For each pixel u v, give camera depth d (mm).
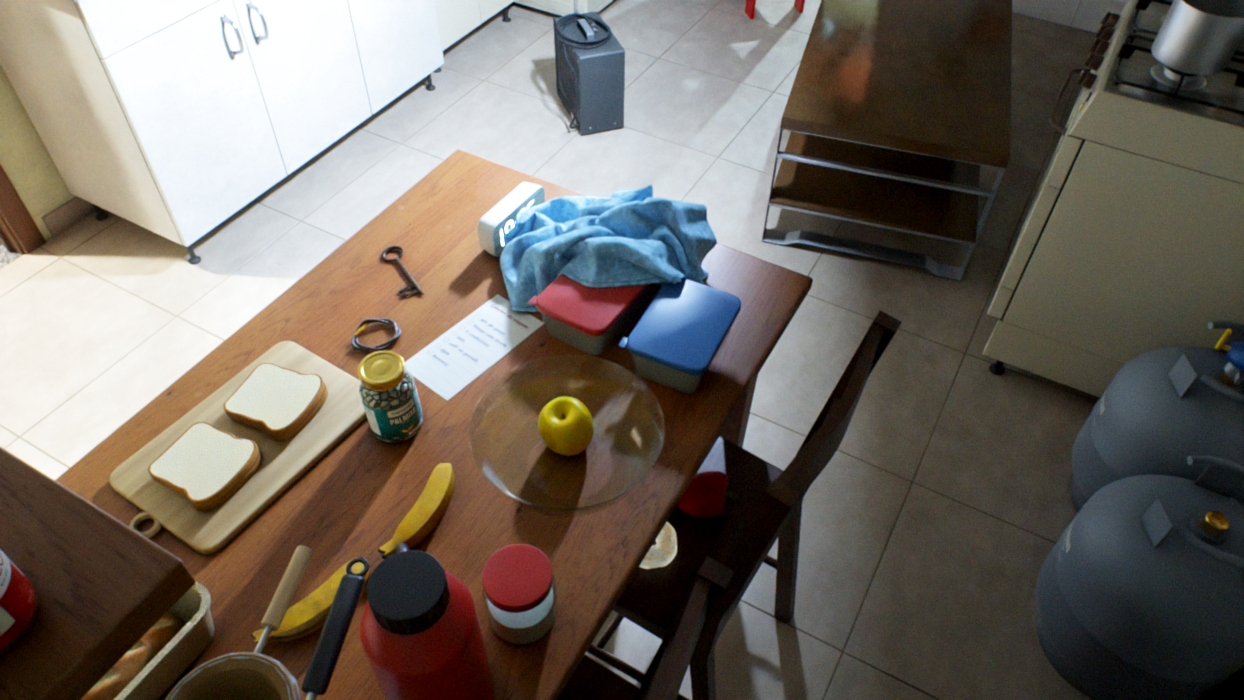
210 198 2551
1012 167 3045
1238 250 1845
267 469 1211
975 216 2597
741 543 1145
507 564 1021
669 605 1433
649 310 1354
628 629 1880
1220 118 1712
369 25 2854
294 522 1171
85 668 390
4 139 2488
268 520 1172
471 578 1119
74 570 415
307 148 2815
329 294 1468
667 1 3847
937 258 2714
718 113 3248
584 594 1107
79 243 2700
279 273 2622
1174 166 1802
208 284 2585
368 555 1139
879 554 2012
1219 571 1507
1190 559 1522
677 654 915
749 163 3037
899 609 1921
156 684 987
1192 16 1684
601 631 1876
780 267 1531
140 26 2169
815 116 2436
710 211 2854
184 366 2367
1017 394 2345
